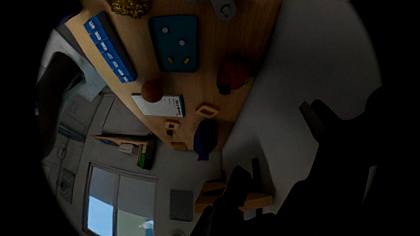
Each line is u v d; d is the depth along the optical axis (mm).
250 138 387
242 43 240
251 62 286
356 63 53
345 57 65
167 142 931
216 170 1083
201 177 1044
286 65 182
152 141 1160
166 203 887
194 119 566
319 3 74
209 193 271
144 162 937
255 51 256
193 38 227
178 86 366
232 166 656
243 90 386
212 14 184
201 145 503
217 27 209
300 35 130
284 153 191
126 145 1014
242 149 475
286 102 192
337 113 85
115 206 806
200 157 916
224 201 82
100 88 427
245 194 90
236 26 205
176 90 382
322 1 68
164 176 1028
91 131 1210
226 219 60
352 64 58
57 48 179
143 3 135
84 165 940
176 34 216
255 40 230
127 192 931
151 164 1080
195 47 245
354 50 52
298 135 156
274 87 233
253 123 363
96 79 373
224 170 969
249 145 393
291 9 131
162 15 177
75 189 736
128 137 1219
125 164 1046
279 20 174
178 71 299
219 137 807
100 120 1316
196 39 221
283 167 188
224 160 990
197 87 373
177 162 1112
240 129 517
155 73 312
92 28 137
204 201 198
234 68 234
